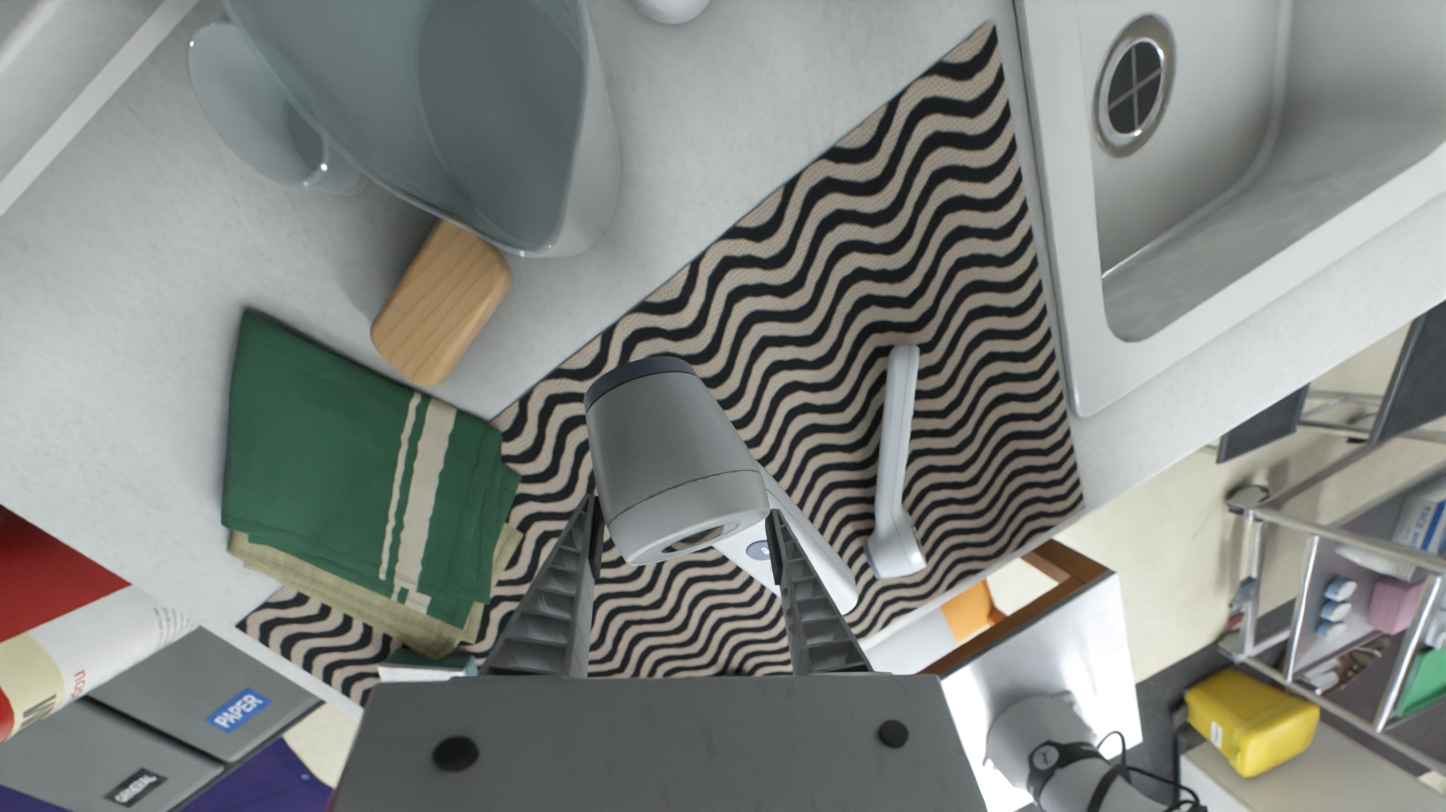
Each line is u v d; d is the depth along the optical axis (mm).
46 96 233
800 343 365
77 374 298
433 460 353
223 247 281
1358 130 416
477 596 415
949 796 94
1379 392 1414
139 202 266
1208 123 452
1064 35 295
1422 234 414
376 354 321
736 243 326
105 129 251
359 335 314
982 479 456
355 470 347
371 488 355
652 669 498
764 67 285
